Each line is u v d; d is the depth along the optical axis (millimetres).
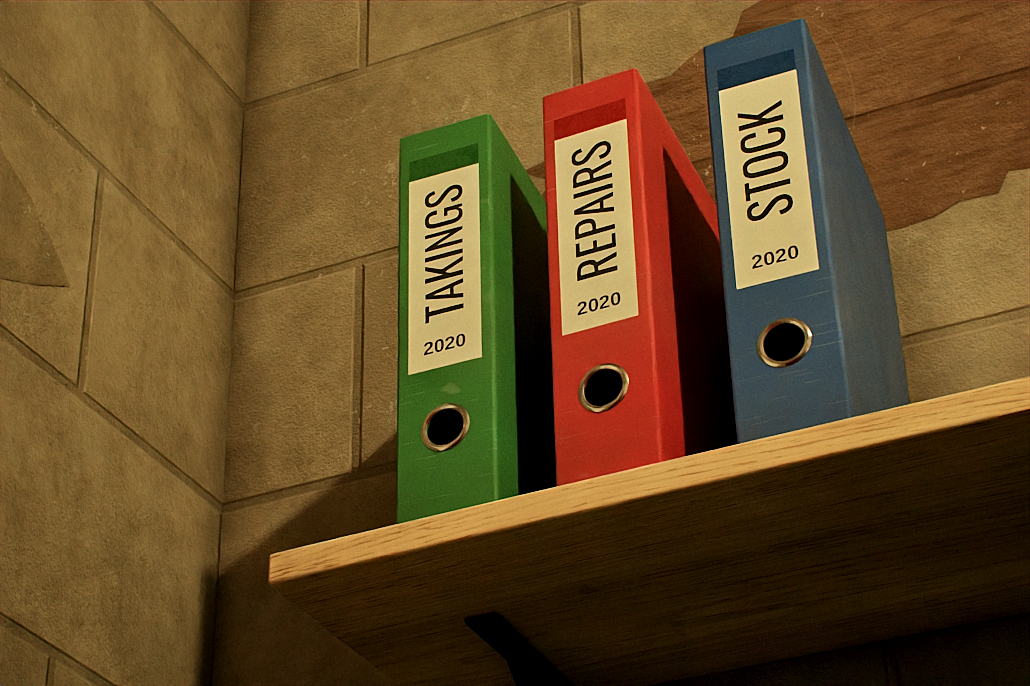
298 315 1818
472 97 1856
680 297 1421
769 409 1275
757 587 1381
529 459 1406
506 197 1481
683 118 1746
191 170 1843
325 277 1826
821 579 1373
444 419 1459
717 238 1563
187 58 1887
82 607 1531
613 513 1292
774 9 1762
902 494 1280
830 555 1345
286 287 1839
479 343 1391
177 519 1681
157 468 1671
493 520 1313
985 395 1215
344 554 1348
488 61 1868
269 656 1660
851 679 1451
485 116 1486
